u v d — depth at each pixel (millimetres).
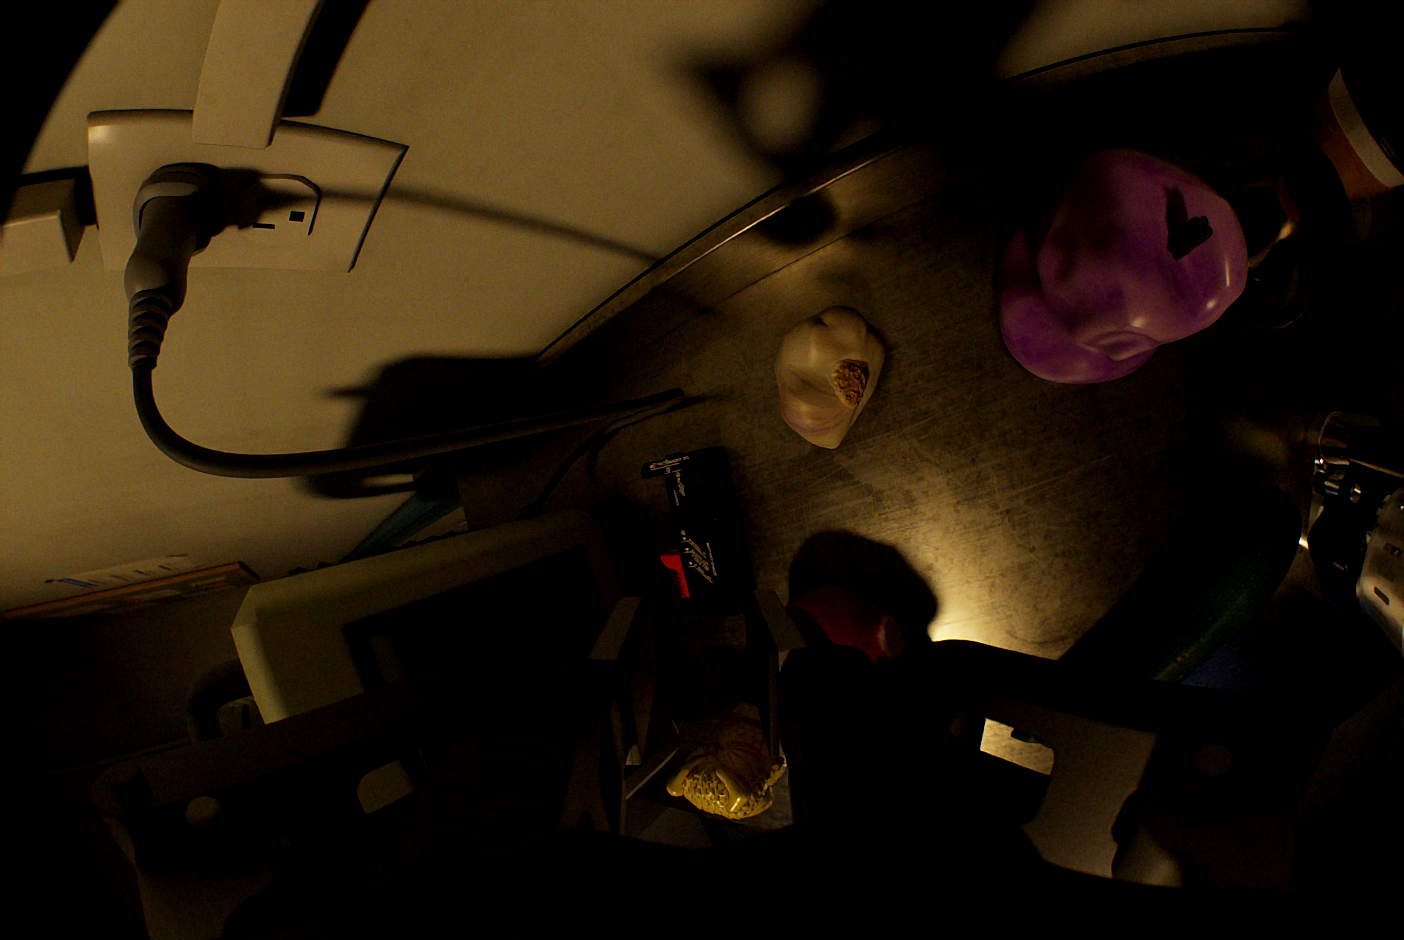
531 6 65
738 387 268
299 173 72
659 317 261
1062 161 146
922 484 215
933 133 136
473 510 481
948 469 206
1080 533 169
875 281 215
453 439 119
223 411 152
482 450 427
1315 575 70
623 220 181
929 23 91
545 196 146
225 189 56
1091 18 69
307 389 190
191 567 400
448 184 117
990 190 172
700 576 272
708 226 208
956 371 199
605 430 324
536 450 389
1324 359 66
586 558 286
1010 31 89
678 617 317
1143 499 149
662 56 97
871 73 118
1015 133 135
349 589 159
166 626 533
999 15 82
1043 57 100
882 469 226
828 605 211
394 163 93
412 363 229
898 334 212
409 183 107
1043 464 179
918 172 164
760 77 115
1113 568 159
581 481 358
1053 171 151
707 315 274
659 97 115
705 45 96
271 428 204
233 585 712
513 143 113
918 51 106
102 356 51
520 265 185
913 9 85
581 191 151
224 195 57
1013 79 117
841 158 159
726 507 267
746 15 86
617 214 175
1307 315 71
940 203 188
